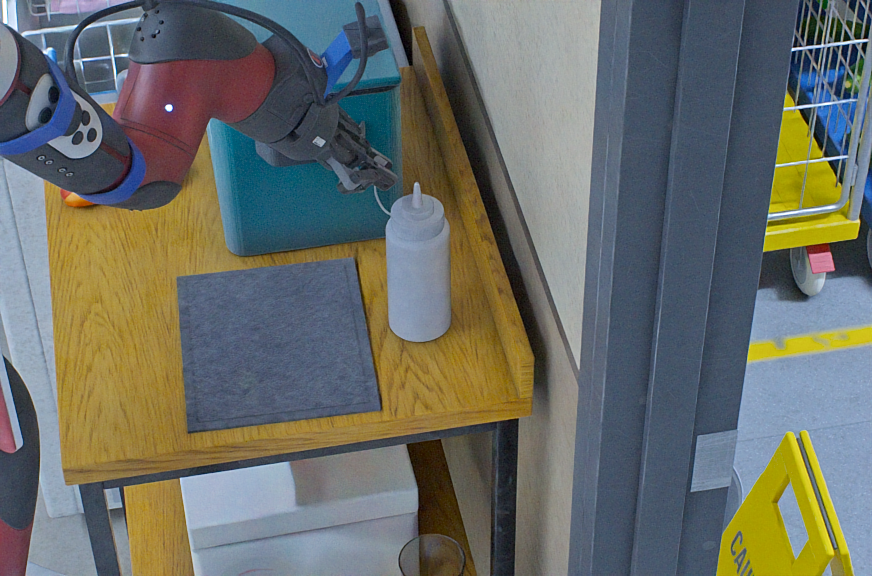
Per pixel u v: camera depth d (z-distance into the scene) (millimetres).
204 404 1974
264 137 1806
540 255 1942
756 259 1605
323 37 2078
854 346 3322
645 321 1629
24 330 2655
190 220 2202
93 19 1689
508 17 1934
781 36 1446
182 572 2474
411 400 1982
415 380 2004
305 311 2080
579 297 1779
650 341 1647
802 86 3560
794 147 3418
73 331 2063
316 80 1761
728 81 1449
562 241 1821
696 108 1460
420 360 2027
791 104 3514
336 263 2139
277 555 2347
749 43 1444
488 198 2210
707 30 1411
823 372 3274
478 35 2124
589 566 1852
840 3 3684
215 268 2139
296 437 1952
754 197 1555
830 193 3320
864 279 3453
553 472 2040
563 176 1775
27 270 2586
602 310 1634
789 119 3480
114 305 2094
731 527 2481
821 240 3278
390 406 1976
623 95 1456
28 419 1573
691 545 1857
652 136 1488
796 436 3162
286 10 2118
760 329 3355
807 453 2335
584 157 1675
